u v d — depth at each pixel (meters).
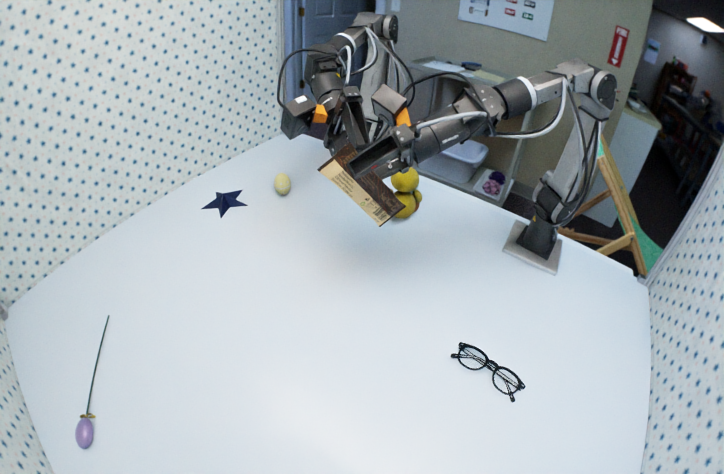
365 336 0.550
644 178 2.977
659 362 0.460
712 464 0.187
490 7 1.729
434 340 0.550
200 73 0.760
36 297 0.506
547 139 2.022
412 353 0.529
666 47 4.514
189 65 0.719
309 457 0.387
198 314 0.552
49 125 0.462
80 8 0.400
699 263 0.441
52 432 0.313
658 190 2.798
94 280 0.575
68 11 0.380
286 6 2.529
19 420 0.271
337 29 3.046
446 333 0.562
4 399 0.264
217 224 0.747
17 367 0.371
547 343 0.545
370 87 0.797
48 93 0.430
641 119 1.630
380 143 0.438
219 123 0.895
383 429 0.427
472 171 2.145
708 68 4.029
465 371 0.504
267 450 0.388
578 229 2.093
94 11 0.432
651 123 1.595
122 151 0.659
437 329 0.568
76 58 0.453
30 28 0.323
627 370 0.486
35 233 0.506
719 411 0.230
